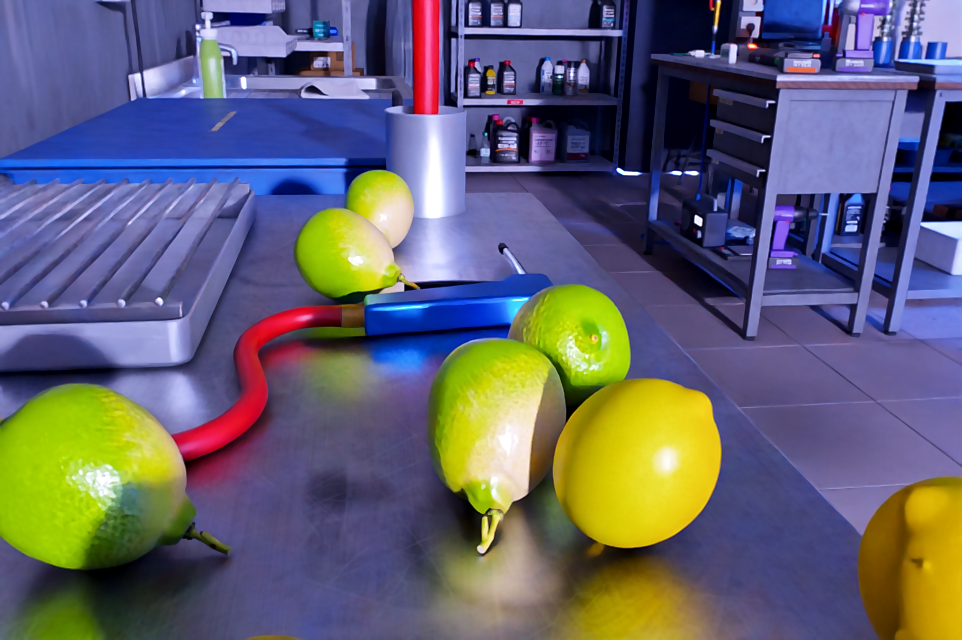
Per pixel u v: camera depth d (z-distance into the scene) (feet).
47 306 1.566
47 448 0.954
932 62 9.899
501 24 18.280
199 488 1.230
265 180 3.293
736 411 1.501
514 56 19.718
